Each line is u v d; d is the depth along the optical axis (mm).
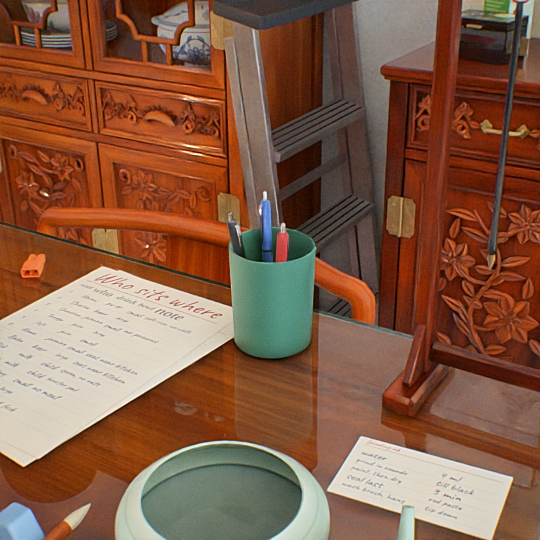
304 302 826
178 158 2048
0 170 2408
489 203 1668
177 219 1193
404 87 1665
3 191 2438
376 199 2264
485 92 1585
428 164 700
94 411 767
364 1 2071
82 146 2201
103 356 850
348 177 2195
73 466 710
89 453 726
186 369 841
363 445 718
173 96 1982
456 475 682
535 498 668
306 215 2304
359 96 2090
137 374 820
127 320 915
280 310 815
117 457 720
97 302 952
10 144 2359
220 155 1974
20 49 2189
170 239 1220
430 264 735
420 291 751
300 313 828
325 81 2211
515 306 1719
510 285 1716
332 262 2418
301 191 2249
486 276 1736
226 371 836
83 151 2206
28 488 687
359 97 2091
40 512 662
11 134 2328
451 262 1754
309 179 2036
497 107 1589
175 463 650
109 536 637
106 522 651
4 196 2444
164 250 2191
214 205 2040
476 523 634
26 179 2370
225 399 794
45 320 917
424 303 753
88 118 2153
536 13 1872
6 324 910
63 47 2247
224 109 1919
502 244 1691
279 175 2131
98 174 2209
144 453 725
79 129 2186
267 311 816
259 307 815
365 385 811
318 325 913
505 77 1557
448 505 652
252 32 1685
